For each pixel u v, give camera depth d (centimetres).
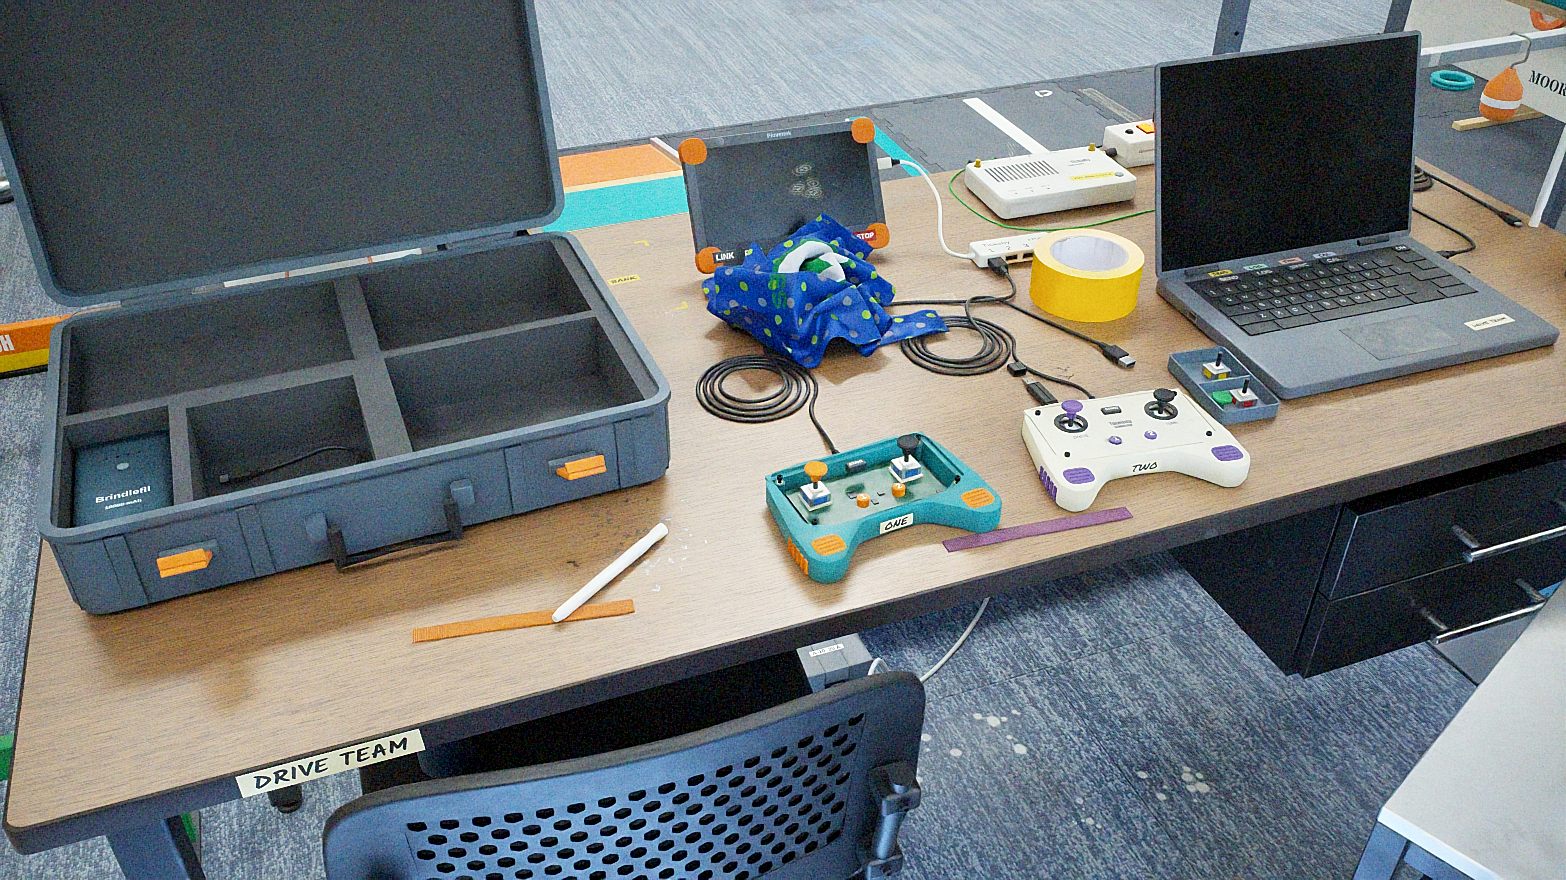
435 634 96.3
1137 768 180.4
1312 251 142.7
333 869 87.0
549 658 94.5
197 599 99.5
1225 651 198.9
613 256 145.2
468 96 126.2
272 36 118.1
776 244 141.0
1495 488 127.2
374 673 93.3
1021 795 176.6
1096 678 194.2
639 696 129.8
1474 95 384.7
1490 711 107.4
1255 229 139.6
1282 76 135.5
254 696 91.5
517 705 91.5
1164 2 459.5
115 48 114.1
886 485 109.5
